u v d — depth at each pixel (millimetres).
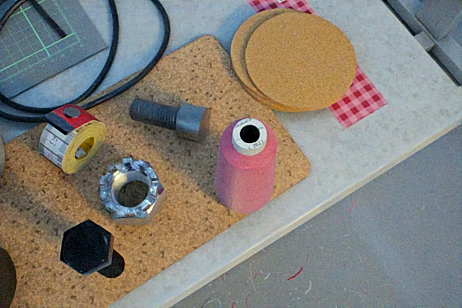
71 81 441
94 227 305
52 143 367
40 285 371
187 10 471
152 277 378
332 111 430
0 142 385
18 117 419
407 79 445
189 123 390
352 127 427
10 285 350
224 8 473
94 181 402
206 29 463
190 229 388
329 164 414
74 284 372
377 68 449
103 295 369
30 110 424
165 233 387
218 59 447
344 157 416
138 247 383
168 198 397
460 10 1188
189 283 377
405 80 445
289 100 415
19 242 383
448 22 1240
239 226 394
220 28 464
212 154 412
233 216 392
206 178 404
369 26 466
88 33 457
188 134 394
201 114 391
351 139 423
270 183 348
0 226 388
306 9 471
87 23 461
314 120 429
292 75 425
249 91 429
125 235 386
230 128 311
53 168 406
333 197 404
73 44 453
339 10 473
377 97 436
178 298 391
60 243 383
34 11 466
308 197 403
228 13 470
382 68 449
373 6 475
